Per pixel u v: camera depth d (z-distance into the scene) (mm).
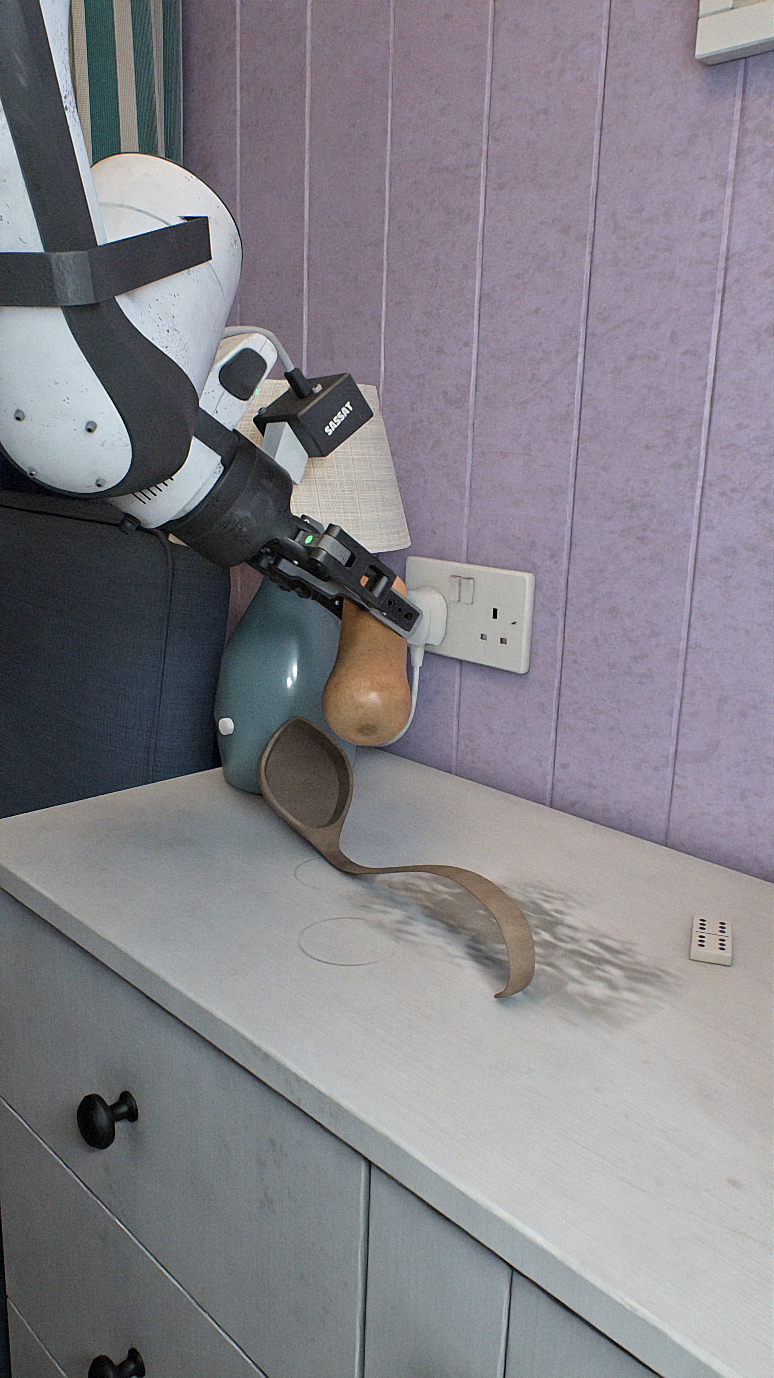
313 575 672
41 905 705
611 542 820
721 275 726
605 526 822
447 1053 533
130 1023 663
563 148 800
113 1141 658
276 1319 586
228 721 877
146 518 617
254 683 865
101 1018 691
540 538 869
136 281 438
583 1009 575
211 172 1110
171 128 1074
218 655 1073
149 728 1058
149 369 443
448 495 935
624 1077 518
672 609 790
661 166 745
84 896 695
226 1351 634
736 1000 593
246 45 1042
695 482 761
